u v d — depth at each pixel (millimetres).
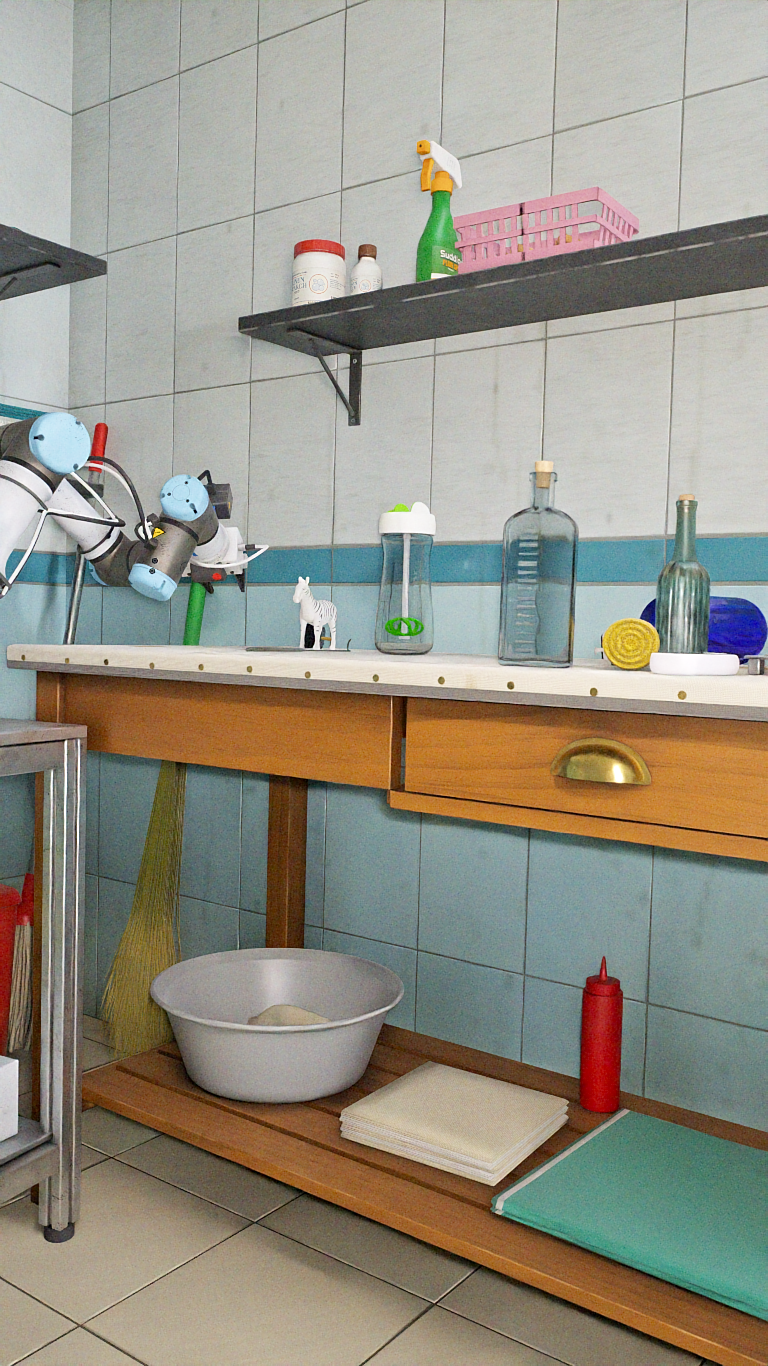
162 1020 2023
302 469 2008
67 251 1923
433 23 1820
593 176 1661
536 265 1495
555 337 1707
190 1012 1722
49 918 1502
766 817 988
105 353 2317
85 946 2401
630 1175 1329
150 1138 1839
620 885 1664
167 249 2199
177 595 2207
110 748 1511
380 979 1736
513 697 1096
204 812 2177
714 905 1580
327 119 1955
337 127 1943
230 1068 1530
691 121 1571
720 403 1557
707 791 1019
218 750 1391
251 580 2088
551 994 1737
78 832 1507
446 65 1808
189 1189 1676
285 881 1972
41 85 2297
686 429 1587
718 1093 1583
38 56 2287
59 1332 1331
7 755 1392
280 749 1330
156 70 2205
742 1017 1560
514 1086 1546
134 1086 1594
